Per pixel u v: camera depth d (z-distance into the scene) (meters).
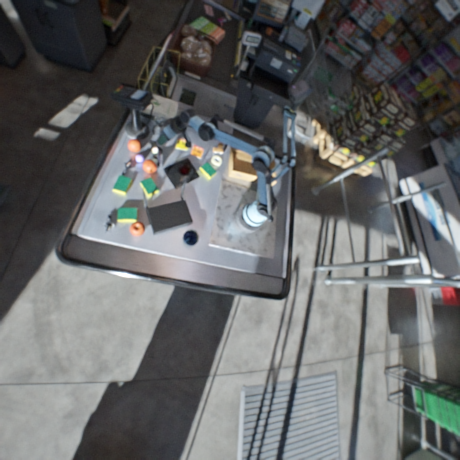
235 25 1.616
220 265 0.894
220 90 1.250
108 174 0.815
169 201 0.890
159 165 0.914
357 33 3.844
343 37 3.941
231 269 0.921
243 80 1.789
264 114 2.161
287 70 1.661
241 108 2.106
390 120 2.026
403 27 4.953
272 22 1.548
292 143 0.814
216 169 1.048
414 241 3.296
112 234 0.753
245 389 1.502
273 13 1.485
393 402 1.974
